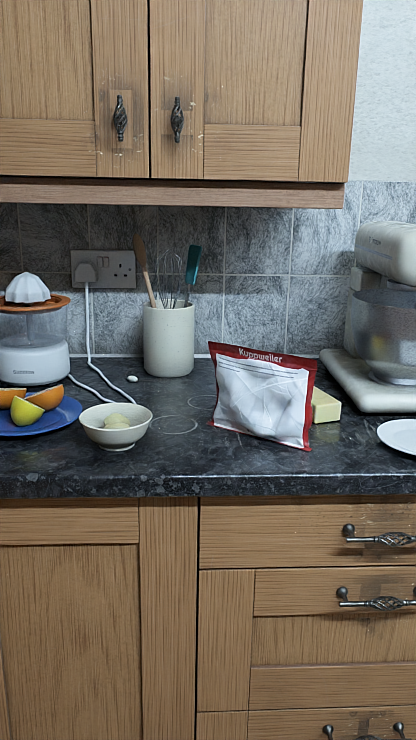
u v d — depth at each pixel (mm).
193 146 1021
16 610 956
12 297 1177
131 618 973
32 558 928
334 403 1059
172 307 1347
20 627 966
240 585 957
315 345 1456
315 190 1075
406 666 1028
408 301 1225
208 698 1024
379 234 1128
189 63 981
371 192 1354
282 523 927
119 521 909
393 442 967
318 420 1055
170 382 1260
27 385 1194
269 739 1060
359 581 968
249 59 991
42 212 1326
